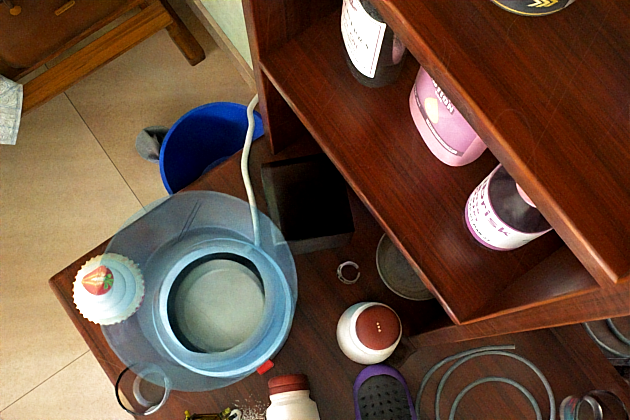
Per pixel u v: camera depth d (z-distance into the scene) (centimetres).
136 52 156.5
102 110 153.5
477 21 25.2
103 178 150.2
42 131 152.5
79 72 132.4
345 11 45.4
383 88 50.2
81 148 151.6
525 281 42.5
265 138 71.1
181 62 156.0
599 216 23.7
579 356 67.4
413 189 48.6
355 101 50.0
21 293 144.8
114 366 69.4
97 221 148.1
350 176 48.8
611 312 24.9
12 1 114.9
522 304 33.5
